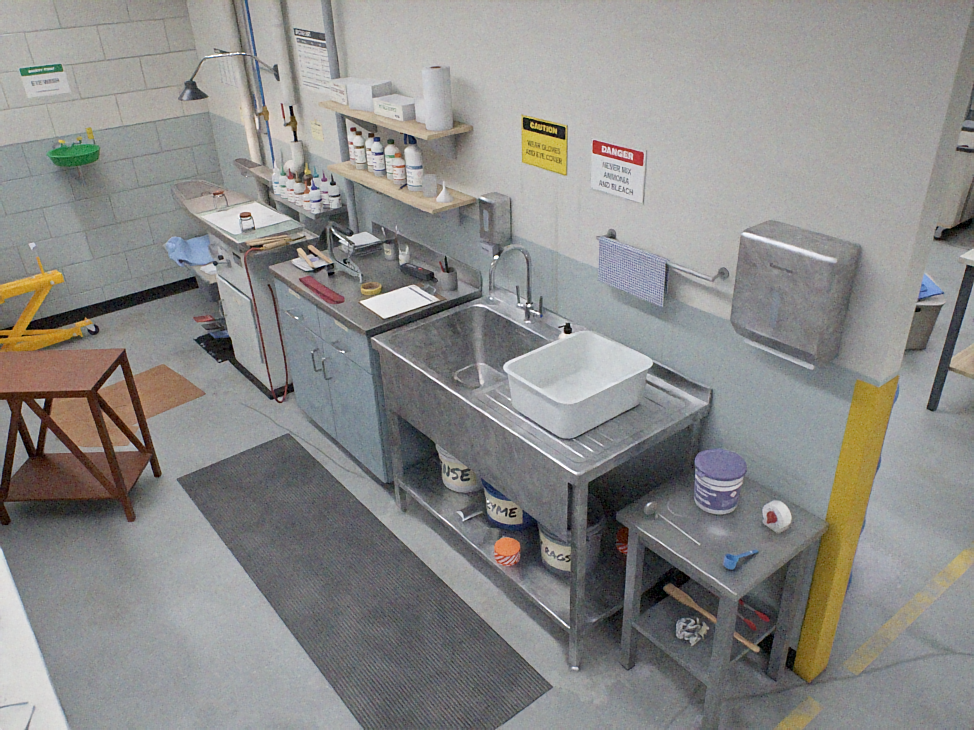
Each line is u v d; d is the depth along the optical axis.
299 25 4.141
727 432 2.726
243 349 4.749
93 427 4.375
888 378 2.241
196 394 4.643
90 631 3.131
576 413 2.532
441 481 3.542
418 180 3.489
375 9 3.548
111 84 5.137
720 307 2.569
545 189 3.049
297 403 4.310
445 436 3.024
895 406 4.295
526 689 2.821
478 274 3.572
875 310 2.155
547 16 2.744
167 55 5.276
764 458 2.635
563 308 3.202
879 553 3.350
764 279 2.243
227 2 4.581
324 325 3.650
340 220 4.522
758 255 2.232
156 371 4.894
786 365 2.442
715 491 2.489
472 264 3.614
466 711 2.753
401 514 3.665
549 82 2.841
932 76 1.856
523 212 3.200
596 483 3.422
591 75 2.674
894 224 2.038
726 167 2.376
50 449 4.218
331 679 2.887
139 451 3.897
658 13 2.386
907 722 2.672
